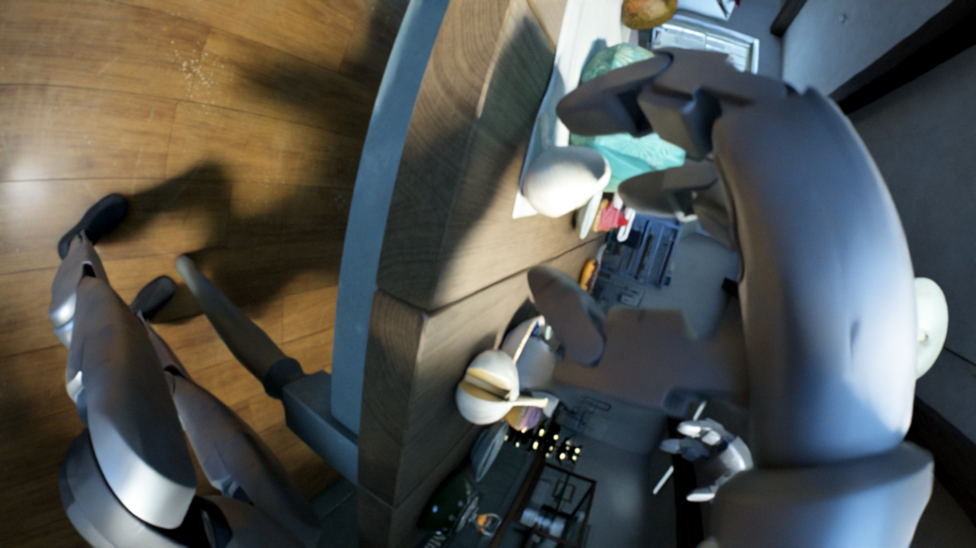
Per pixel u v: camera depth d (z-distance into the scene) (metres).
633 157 0.266
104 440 0.075
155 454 0.104
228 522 0.136
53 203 0.212
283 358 0.390
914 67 0.743
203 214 0.593
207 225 0.611
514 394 0.235
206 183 0.578
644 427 5.131
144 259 0.460
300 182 0.855
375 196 0.266
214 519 0.129
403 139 0.251
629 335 0.084
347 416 0.312
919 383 0.680
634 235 2.854
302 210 0.895
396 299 0.173
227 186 0.637
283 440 1.005
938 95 0.604
